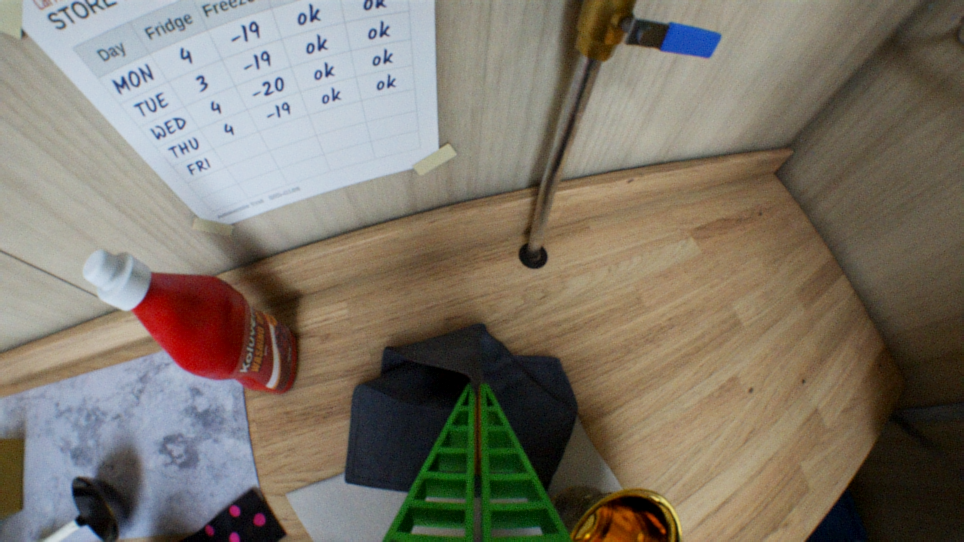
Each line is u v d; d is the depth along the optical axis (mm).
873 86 275
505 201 318
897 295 311
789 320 350
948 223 224
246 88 139
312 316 321
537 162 302
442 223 308
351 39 143
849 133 339
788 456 258
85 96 91
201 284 171
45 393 218
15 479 157
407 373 274
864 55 254
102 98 96
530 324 333
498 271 360
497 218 333
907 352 298
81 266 168
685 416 289
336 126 191
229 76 128
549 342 325
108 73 89
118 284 106
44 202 114
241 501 214
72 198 125
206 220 204
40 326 188
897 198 289
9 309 151
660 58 216
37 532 144
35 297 160
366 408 280
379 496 242
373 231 293
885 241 321
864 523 345
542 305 344
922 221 258
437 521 103
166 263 220
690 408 293
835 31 207
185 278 158
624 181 350
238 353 195
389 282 346
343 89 169
